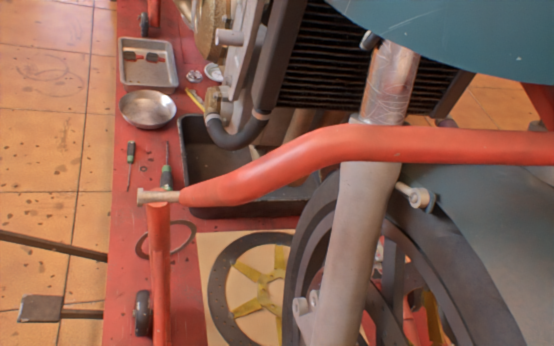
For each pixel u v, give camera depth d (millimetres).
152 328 903
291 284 786
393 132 311
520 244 365
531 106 2285
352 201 446
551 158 349
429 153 319
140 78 1416
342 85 661
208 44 879
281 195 1216
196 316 938
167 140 1264
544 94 382
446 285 415
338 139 300
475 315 382
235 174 333
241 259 1049
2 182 1292
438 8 274
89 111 1557
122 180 1132
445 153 322
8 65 1619
